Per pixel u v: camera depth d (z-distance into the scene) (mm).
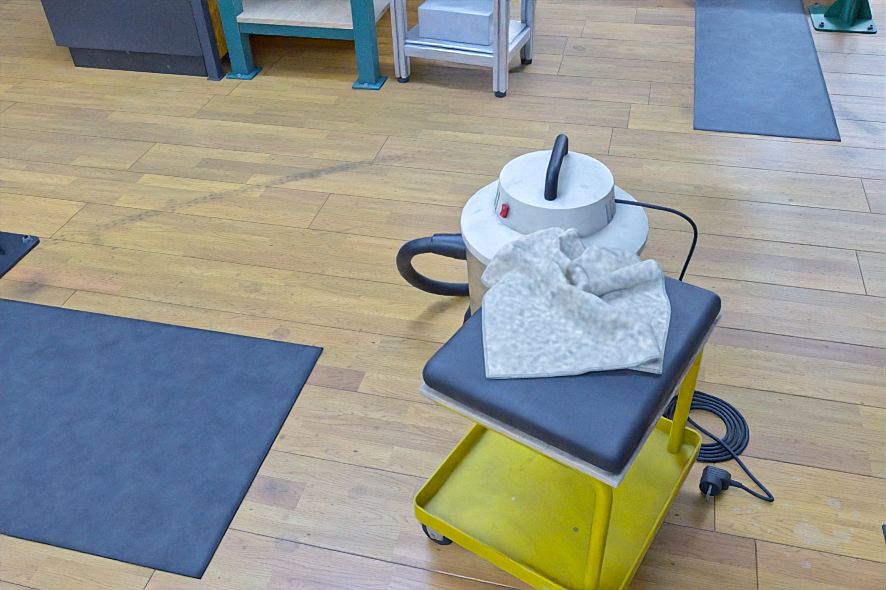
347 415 1552
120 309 1833
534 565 1176
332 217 2102
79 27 2831
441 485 1295
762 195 2110
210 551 1321
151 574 1297
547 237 1219
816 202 2074
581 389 985
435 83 2730
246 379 1633
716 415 1518
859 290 1791
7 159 2416
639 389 981
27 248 2023
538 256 1115
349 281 1884
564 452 962
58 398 1610
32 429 1547
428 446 1484
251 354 1692
